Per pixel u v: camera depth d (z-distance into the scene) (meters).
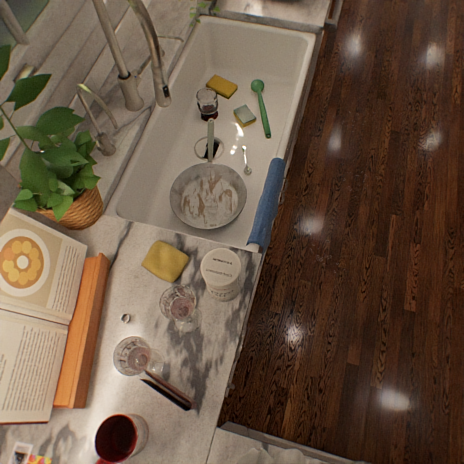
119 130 1.120
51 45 0.993
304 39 1.340
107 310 0.890
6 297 0.711
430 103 2.341
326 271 1.885
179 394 0.720
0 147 0.693
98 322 0.867
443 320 1.772
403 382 1.659
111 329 0.871
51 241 0.823
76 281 0.868
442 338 1.737
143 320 0.879
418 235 1.961
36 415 0.733
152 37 0.761
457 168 2.134
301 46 1.370
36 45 0.943
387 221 1.998
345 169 2.142
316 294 1.835
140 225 0.984
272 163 1.095
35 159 0.730
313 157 2.180
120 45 1.247
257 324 1.778
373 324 1.769
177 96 1.313
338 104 2.348
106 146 1.053
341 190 2.083
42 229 0.807
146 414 0.793
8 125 0.889
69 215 0.879
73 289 0.856
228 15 1.363
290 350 1.725
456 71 2.453
